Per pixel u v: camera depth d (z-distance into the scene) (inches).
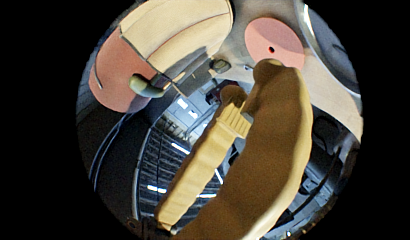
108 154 9.54
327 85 2.65
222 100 3.34
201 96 187.58
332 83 2.05
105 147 6.41
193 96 180.48
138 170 17.30
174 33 2.98
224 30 4.33
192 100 183.56
